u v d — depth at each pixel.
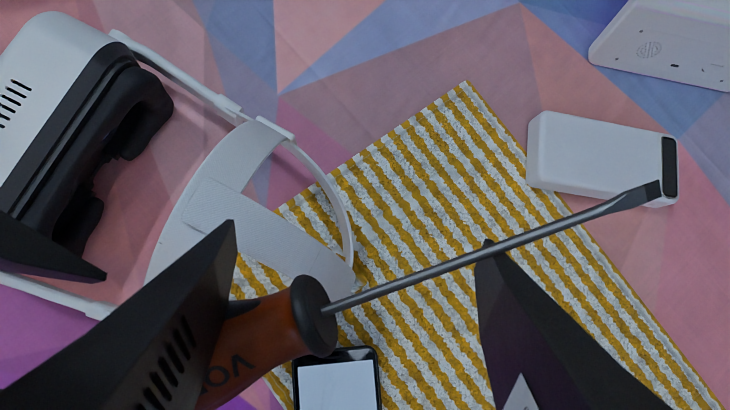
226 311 0.095
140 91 0.325
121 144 0.377
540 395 0.073
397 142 0.414
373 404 0.360
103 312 0.307
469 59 0.443
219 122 0.406
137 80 0.321
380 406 0.360
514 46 0.451
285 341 0.091
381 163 0.409
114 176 0.387
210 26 0.423
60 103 0.299
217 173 0.220
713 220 0.436
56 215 0.301
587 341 0.072
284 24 0.430
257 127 0.267
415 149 0.415
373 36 0.437
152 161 0.393
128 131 0.380
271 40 0.426
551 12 0.463
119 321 0.067
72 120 0.305
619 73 0.457
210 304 0.084
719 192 0.443
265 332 0.091
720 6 0.381
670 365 0.399
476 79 0.439
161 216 0.385
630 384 0.065
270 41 0.426
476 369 0.382
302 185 0.402
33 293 0.304
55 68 0.302
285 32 0.429
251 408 0.363
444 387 0.377
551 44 0.455
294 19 0.432
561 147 0.398
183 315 0.072
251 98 0.413
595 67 0.455
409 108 0.426
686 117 0.455
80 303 0.307
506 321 0.085
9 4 0.408
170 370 0.071
